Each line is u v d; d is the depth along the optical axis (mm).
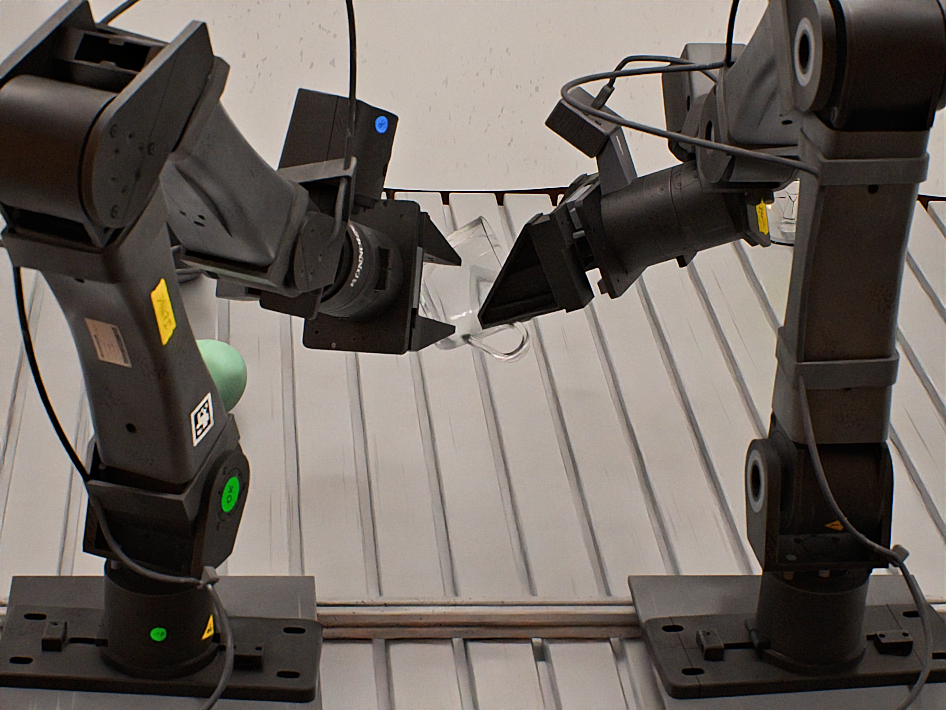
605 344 1854
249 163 1265
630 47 2093
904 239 1299
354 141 1413
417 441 1685
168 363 1225
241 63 2050
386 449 1672
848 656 1381
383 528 1571
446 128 2094
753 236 1562
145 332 1201
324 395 1742
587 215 1576
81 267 1152
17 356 1772
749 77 1402
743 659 1385
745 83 1411
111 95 1113
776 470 1345
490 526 1582
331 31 2059
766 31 1363
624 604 1467
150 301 1188
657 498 1630
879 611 1442
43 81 1125
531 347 1836
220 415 1298
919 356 1861
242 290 1527
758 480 1378
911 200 1284
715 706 1357
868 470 1345
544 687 1433
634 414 1742
